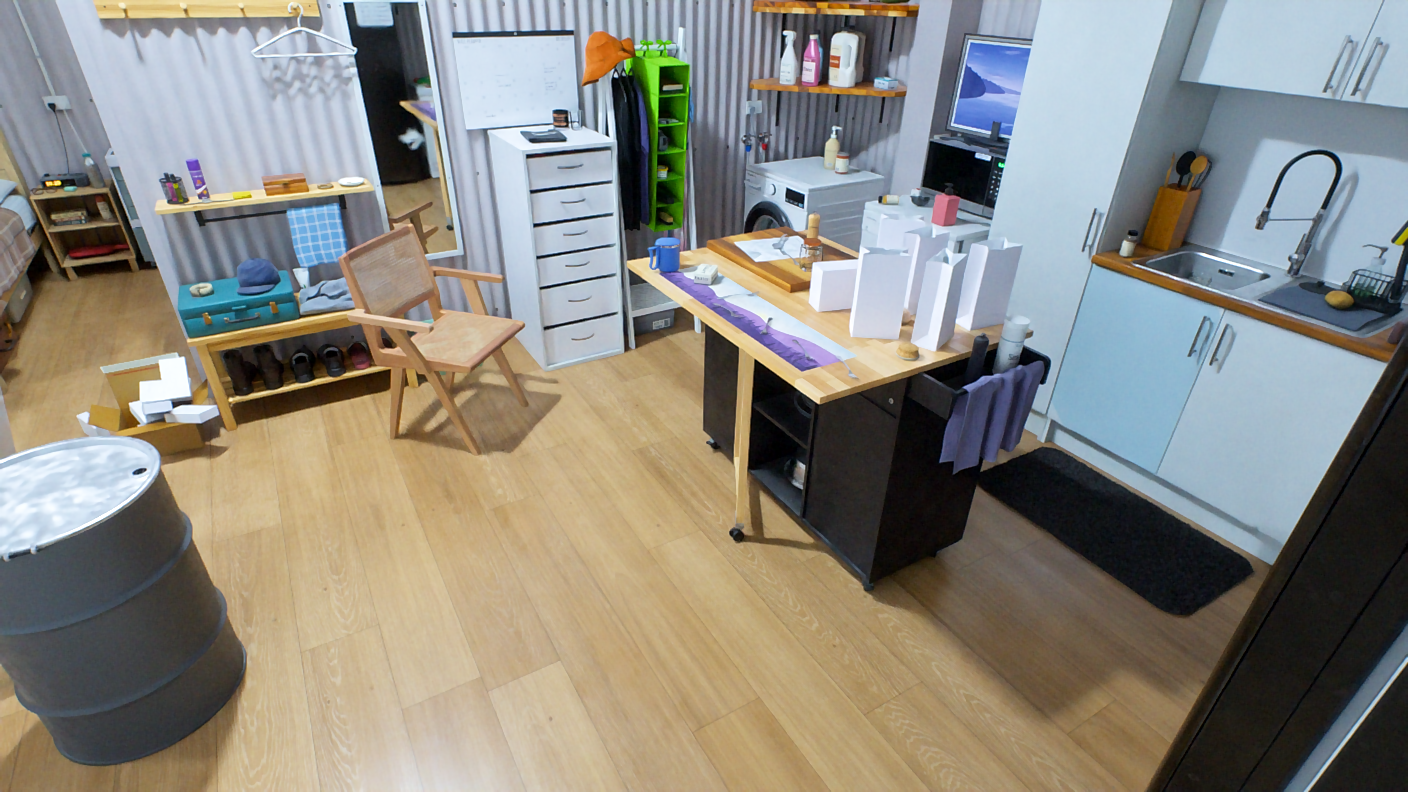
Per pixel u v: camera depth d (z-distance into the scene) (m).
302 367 3.349
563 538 2.694
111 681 1.792
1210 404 2.617
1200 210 2.928
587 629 2.325
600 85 3.512
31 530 1.632
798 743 1.993
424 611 2.378
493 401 3.535
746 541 2.697
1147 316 2.733
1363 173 2.466
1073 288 2.965
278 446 3.175
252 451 3.140
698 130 4.232
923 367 1.991
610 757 1.948
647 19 3.798
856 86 4.052
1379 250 2.480
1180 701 2.130
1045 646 2.297
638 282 4.484
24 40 4.417
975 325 2.188
